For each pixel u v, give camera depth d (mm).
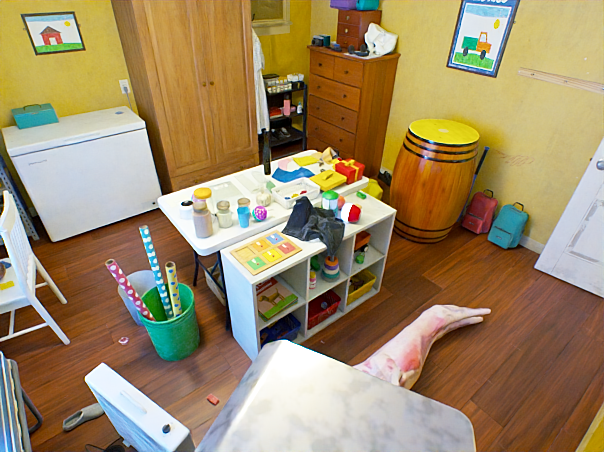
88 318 2311
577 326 2337
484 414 1859
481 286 2622
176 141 3141
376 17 3260
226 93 3219
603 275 2474
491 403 1908
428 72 3154
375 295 2530
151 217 3249
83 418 1766
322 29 3958
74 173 2722
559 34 2327
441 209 2737
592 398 1936
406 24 3154
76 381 1960
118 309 2378
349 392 935
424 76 3198
